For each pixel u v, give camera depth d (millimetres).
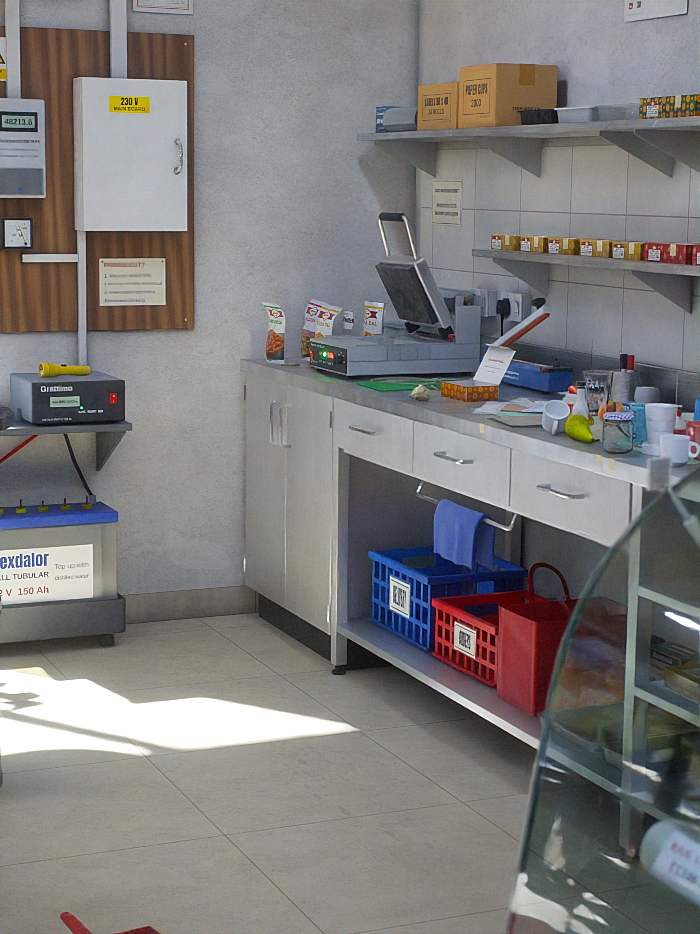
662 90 4750
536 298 5088
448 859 3914
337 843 4001
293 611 5651
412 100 6093
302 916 3599
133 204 5627
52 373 5514
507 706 4514
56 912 3604
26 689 5181
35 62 5551
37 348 5705
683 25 4647
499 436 4293
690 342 4679
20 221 5573
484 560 4501
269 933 3516
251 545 5974
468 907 3655
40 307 5671
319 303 5899
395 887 3754
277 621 5926
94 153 5554
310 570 5502
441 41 5915
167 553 5983
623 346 4977
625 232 4939
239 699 5108
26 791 4316
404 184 6128
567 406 4205
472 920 3591
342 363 5343
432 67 5985
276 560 5766
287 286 6012
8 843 3976
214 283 5909
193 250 5843
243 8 5810
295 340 6053
